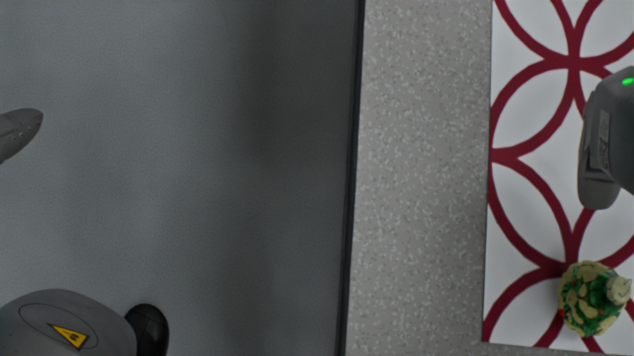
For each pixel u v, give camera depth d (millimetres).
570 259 540
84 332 613
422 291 539
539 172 550
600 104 387
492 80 561
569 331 532
